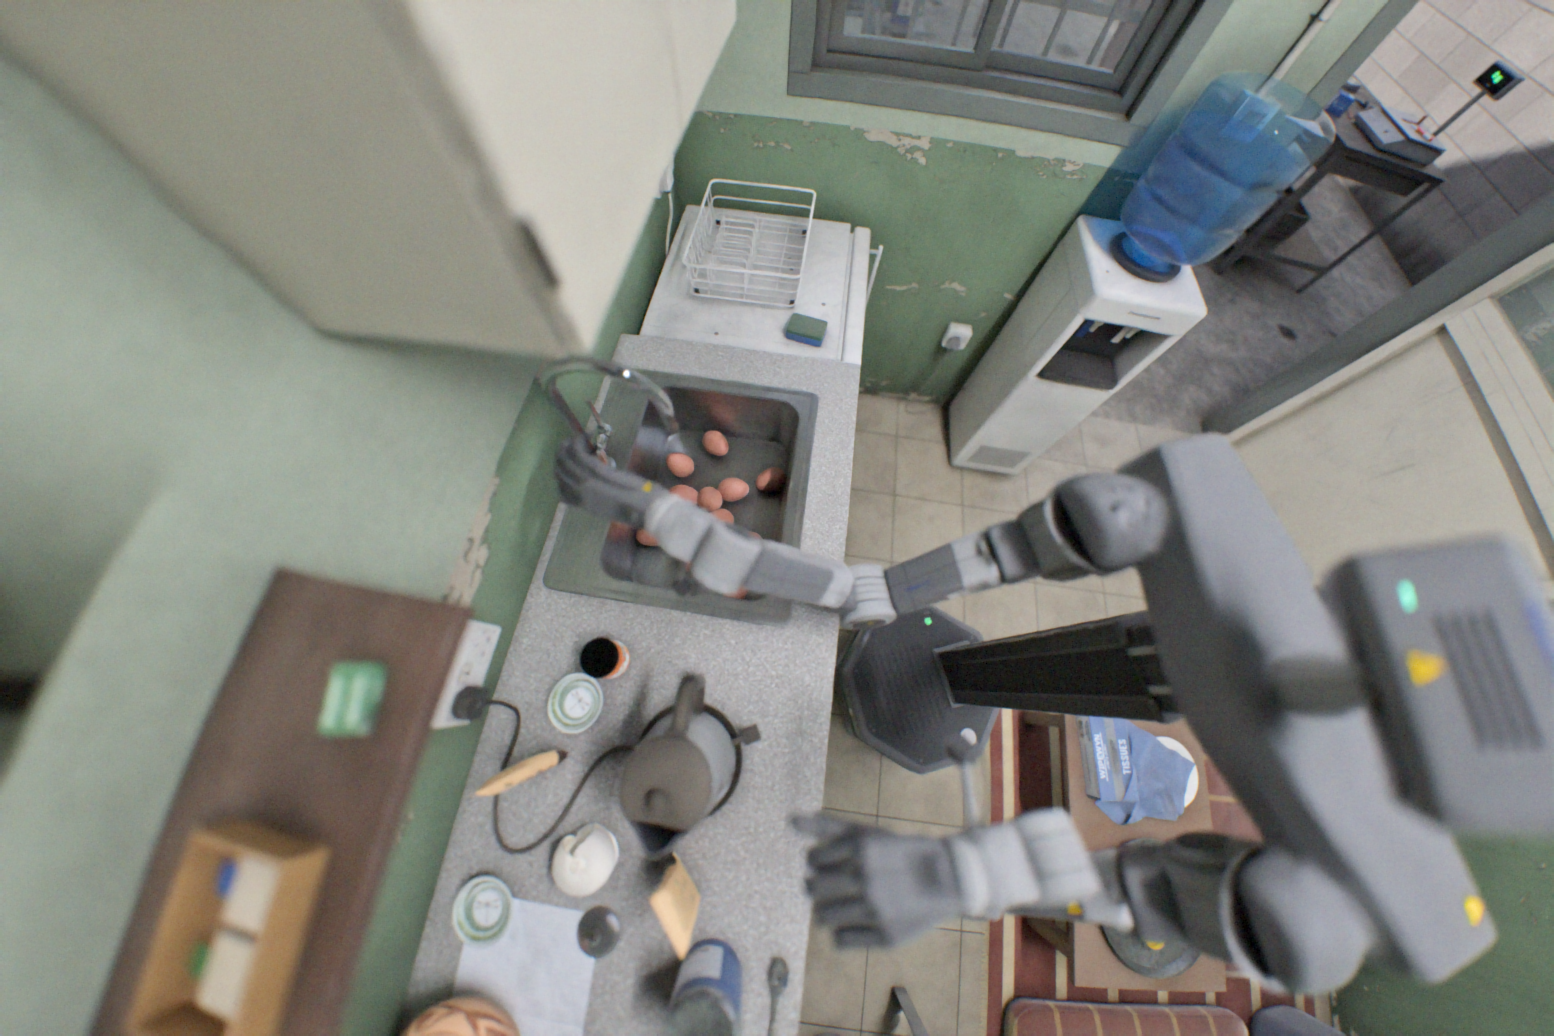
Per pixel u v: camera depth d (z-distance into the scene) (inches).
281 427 14.40
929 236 52.06
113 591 10.27
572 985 23.73
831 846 14.11
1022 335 55.75
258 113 7.87
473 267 11.40
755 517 42.40
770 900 25.75
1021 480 76.08
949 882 13.62
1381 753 10.08
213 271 11.56
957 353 69.07
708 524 19.84
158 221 9.97
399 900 22.40
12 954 8.11
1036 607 67.62
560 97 10.44
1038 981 49.45
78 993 9.25
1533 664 7.96
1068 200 45.31
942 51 36.71
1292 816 13.90
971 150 42.66
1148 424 81.55
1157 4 31.35
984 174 44.55
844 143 44.06
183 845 11.35
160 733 11.58
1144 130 37.85
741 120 43.39
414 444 20.48
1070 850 14.26
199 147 8.57
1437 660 9.08
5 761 8.11
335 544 17.12
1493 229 85.53
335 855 11.59
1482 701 8.37
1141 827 46.38
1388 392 51.24
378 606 14.37
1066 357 52.91
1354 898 12.63
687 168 48.73
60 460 8.88
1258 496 17.54
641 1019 23.25
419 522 21.48
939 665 54.51
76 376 8.95
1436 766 8.60
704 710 29.24
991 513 73.53
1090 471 77.18
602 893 25.61
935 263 55.28
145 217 9.67
